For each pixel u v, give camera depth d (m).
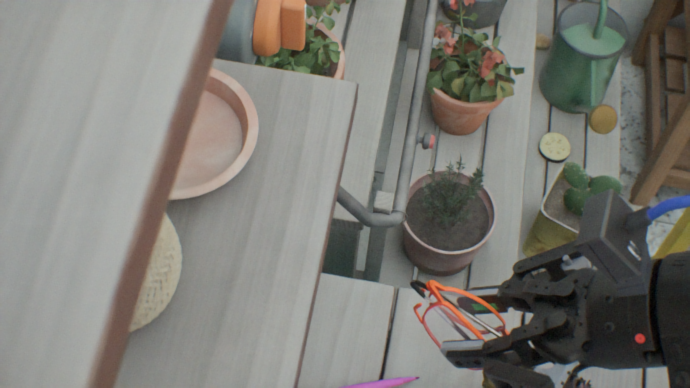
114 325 0.200
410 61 1.454
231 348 0.507
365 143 1.084
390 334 0.923
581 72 1.613
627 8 2.123
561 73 1.645
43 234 0.204
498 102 1.295
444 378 0.898
